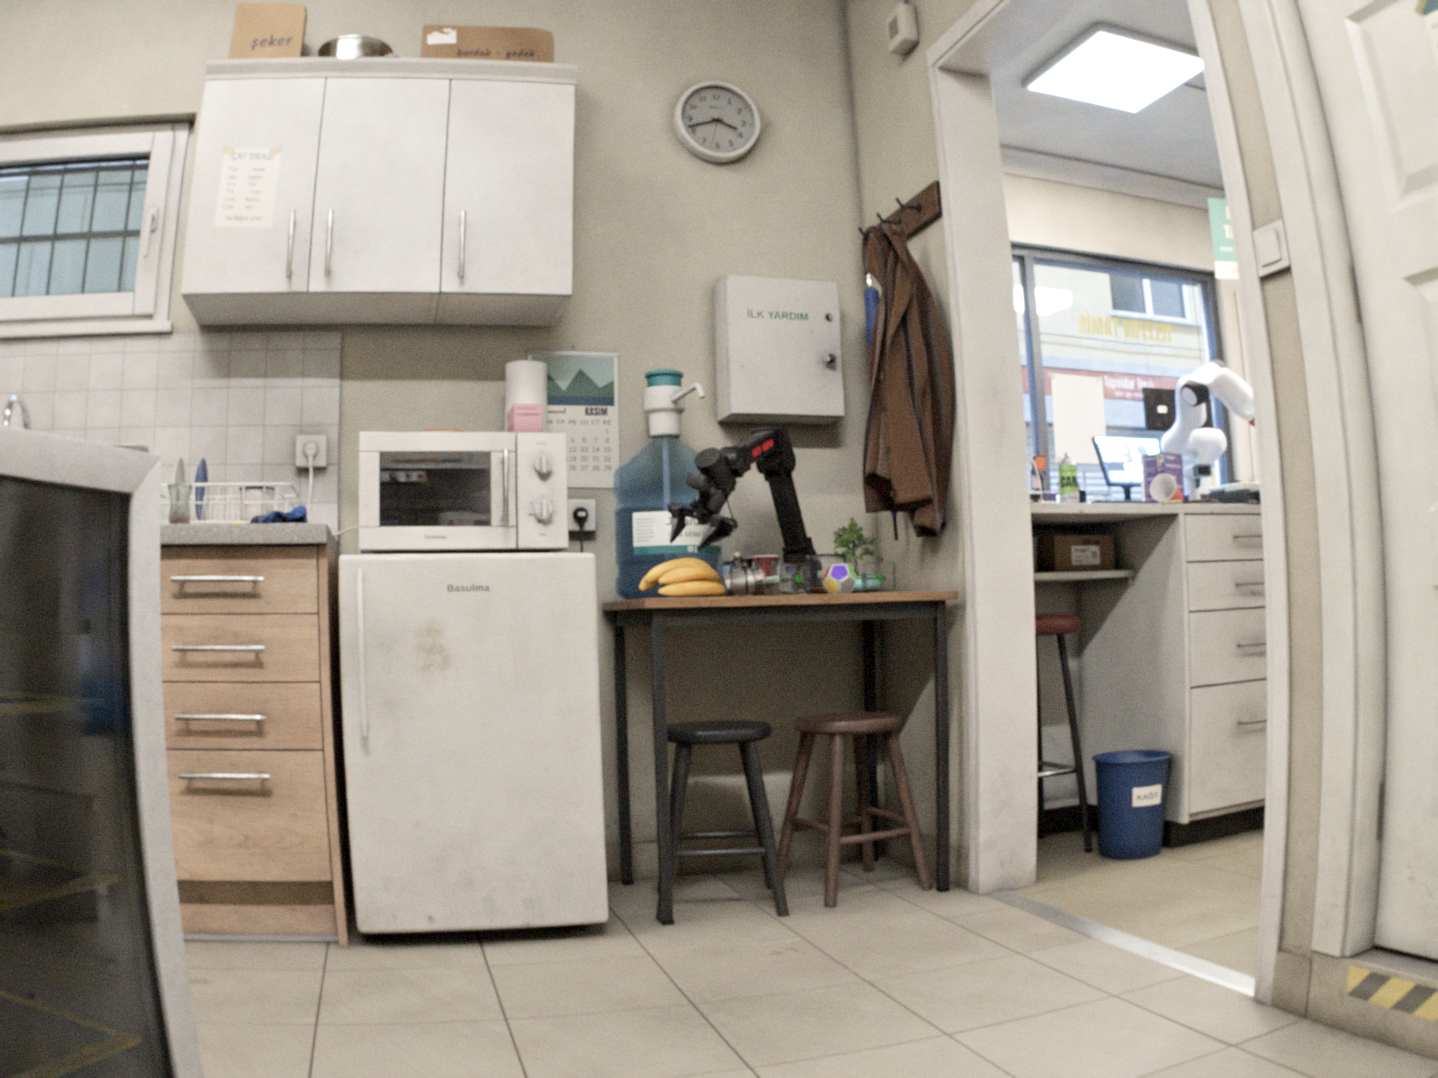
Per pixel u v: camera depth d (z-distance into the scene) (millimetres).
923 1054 1625
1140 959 1984
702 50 3219
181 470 2613
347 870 2524
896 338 2797
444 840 2288
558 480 2533
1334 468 1547
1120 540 3200
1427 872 1385
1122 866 2778
